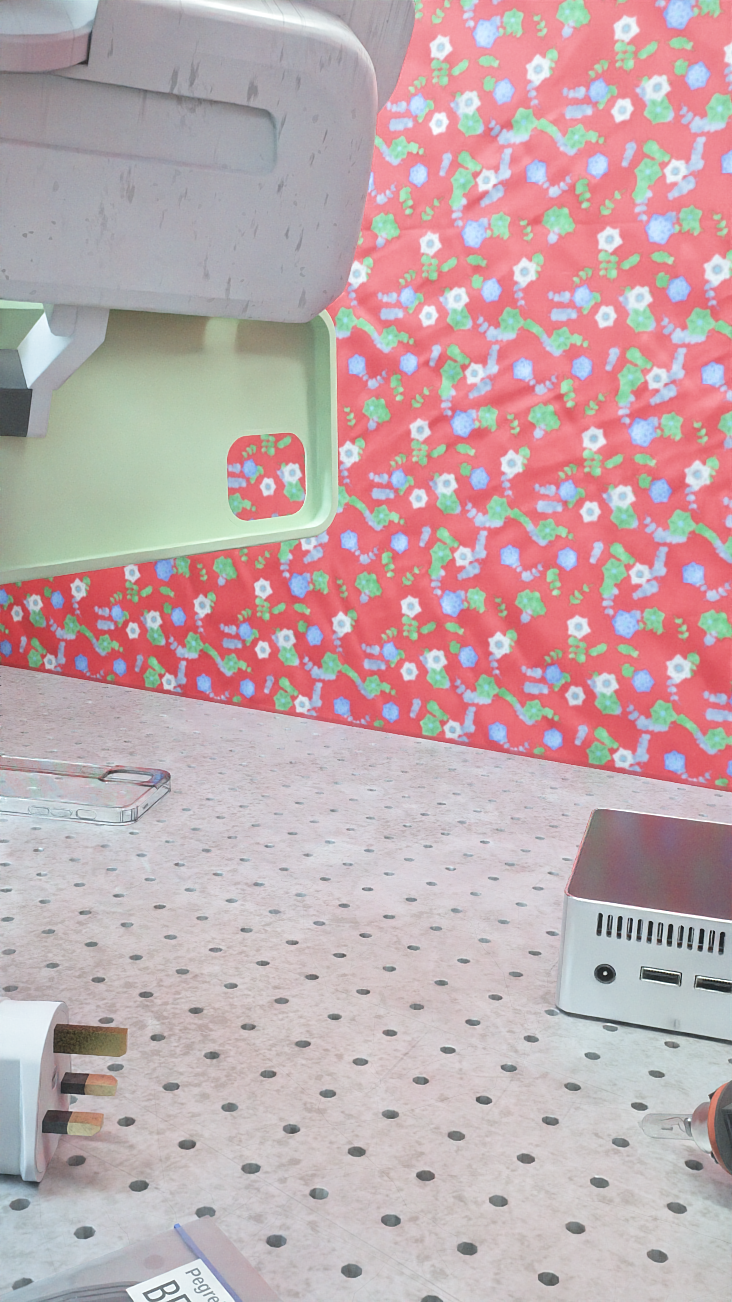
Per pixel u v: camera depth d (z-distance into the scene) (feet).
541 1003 1.651
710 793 2.673
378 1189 1.231
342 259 0.978
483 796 2.572
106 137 0.846
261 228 0.931
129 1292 1.018
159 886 1.995
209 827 2.294
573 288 2.681
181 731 2.981
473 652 2.924
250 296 0.973
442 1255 1.136
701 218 2.535
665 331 2.604
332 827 2.328
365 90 0.879
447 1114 1.372
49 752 2.742
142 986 1.644
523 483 2.802
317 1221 1.176
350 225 0.957
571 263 2.675
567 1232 1.178
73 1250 1.118
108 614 3.422
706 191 2.523
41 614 3.537
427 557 2.942
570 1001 1.611
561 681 2.832
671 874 1.688
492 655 2.902
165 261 0.924
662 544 2.676
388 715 3.057
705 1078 1.475
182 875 2.048
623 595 2.733
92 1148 1.275
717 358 2.563
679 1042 1.561
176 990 1.637
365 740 2.980
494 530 2.852
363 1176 1.251
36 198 0.852
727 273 2.528
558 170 2.657
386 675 3.042
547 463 2.769
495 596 2.876
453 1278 1.106
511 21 2.655
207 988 1.647
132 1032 1.520
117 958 1.724
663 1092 1.439
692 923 1.546
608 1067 1.491
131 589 3.371
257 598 3.185
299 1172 1.252
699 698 2.689
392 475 2.952
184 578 3.283
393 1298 1.077
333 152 0.903
